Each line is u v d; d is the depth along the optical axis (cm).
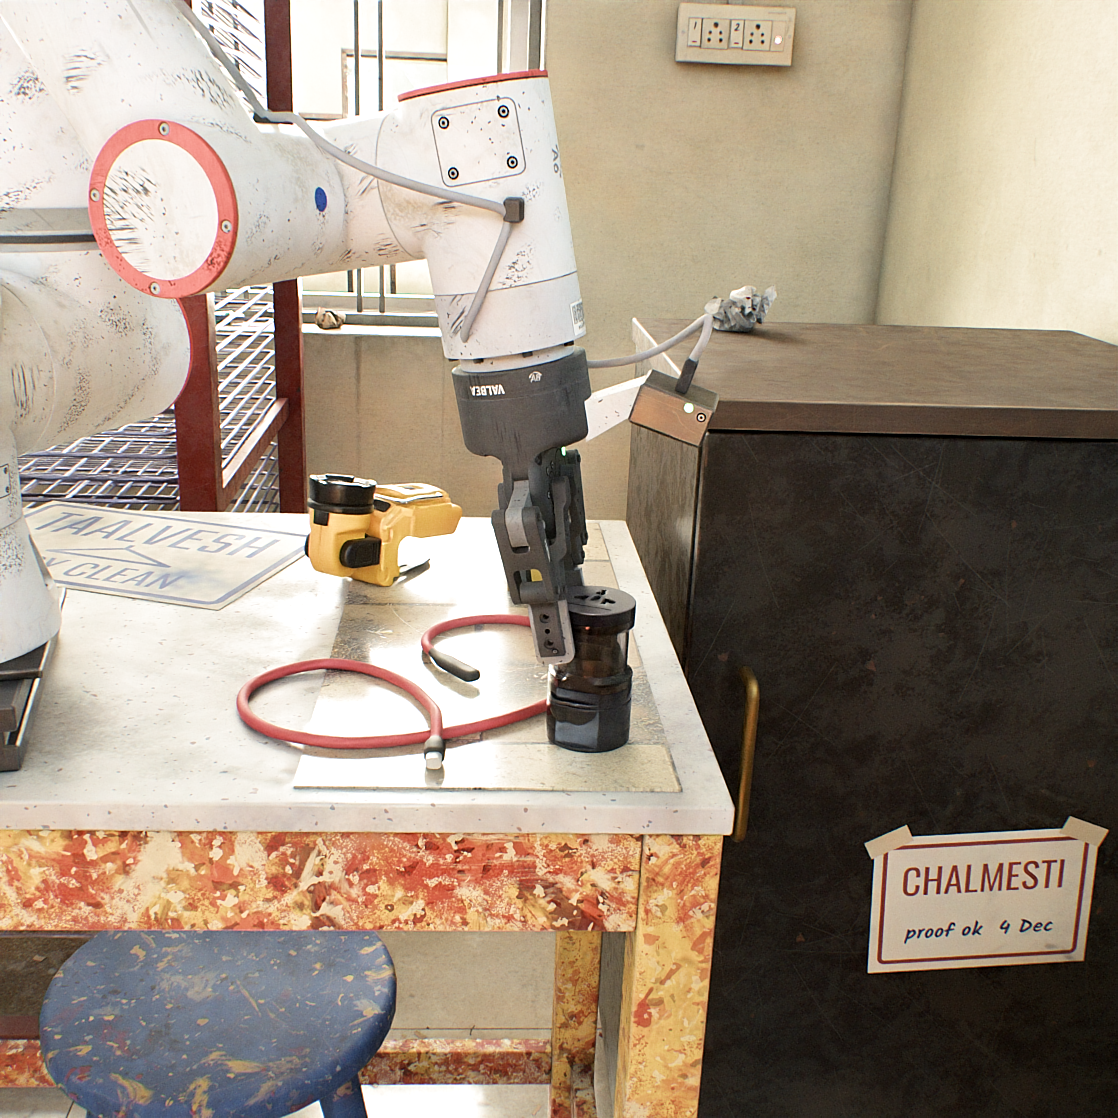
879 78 208.6
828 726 107.4
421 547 110.7
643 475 133.0
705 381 103.7
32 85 75.6
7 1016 160.1
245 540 111.0
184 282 58.6
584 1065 135.8
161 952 111.0
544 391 67.2
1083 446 100.3
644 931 72.4
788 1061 118.6
